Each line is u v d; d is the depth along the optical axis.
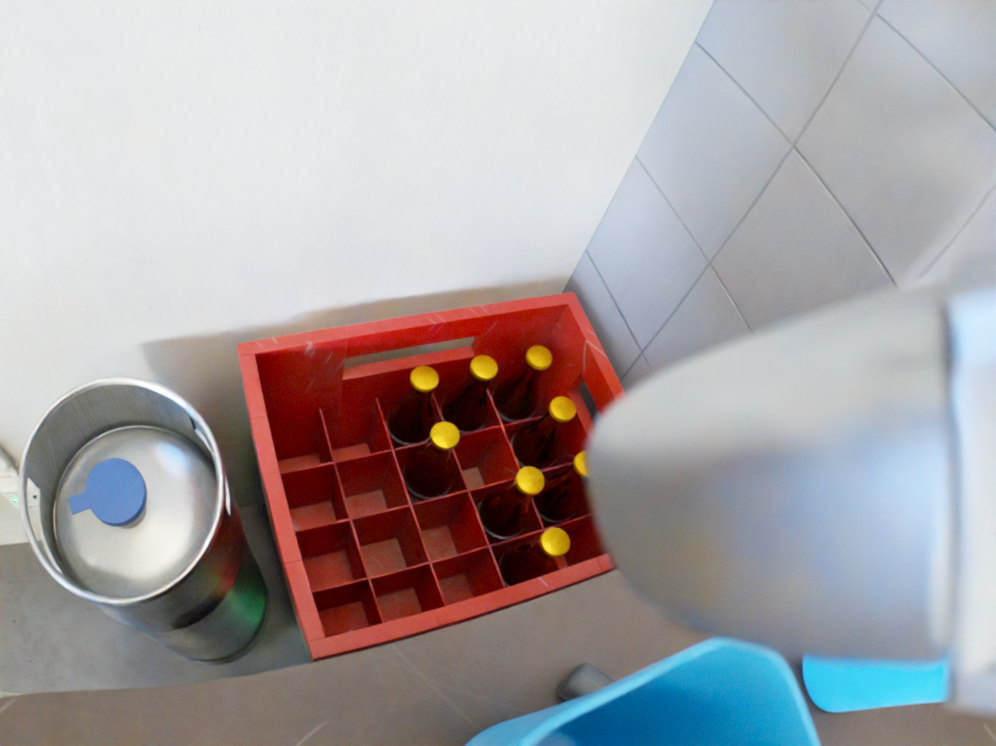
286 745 0.152
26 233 0.409
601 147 0.603
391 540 0.821
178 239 0.507
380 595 0.770
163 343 0.617
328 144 0.487
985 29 0.243
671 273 0.616
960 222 0.306
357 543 0.678
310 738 0.155
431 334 0.700
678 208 0.586
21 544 0.883
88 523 0.535
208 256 0.540
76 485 0.554
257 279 0.594
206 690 0.154
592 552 0.789
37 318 0.496
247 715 0.154
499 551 0.763
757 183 0.485
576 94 0.529
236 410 0.787
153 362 0.636
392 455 0.753
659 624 0.202
